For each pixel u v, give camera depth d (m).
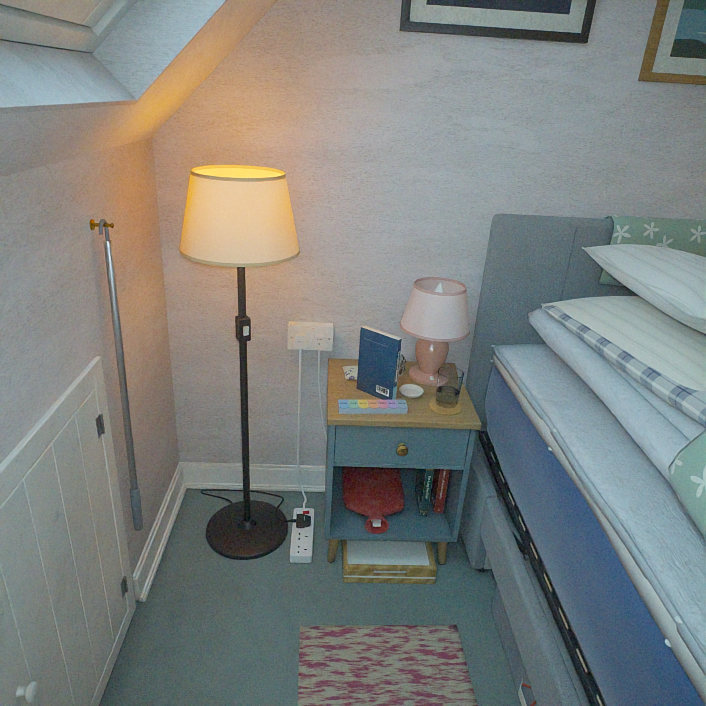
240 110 1.577
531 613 1.262
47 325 1.036
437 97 1.577
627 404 1.138
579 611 1.096
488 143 1.632
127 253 1.438
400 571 1.736
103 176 1.266
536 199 1.703
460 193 1.689
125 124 1.235
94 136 1.112
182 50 1.121
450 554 1.854
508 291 1.725
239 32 1.412
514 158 1.652
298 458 2.017
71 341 1.137
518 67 1.552
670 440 1.012
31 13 0.846
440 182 1.674
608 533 1.042
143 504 1.654
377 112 1.589
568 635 1.186
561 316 1.463
